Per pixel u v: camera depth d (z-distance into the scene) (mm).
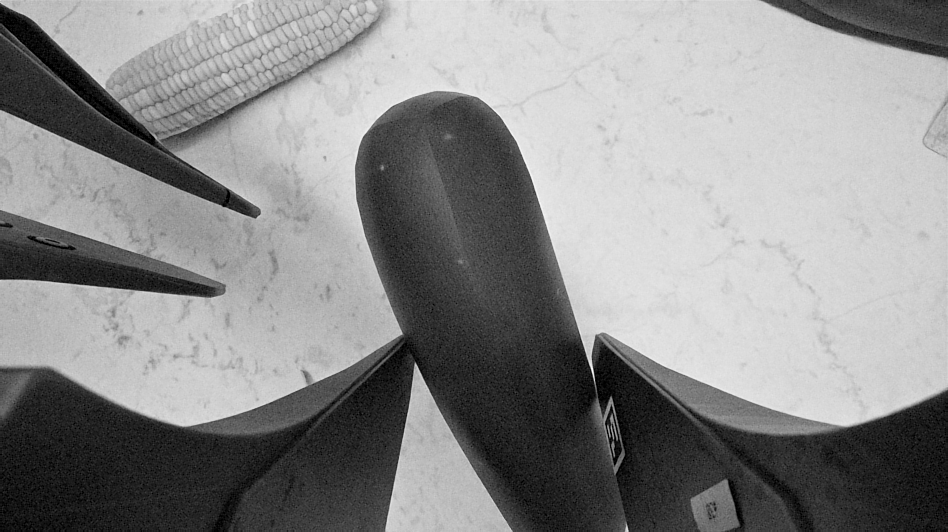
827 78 262
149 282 118
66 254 105
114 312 324
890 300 244
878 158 253
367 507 104
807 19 267
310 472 75
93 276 109
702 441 72
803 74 264
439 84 301
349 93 311
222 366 305
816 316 249
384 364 114
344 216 302
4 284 342
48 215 342
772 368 250
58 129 98
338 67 315
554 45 291
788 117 263
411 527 273
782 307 253
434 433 277
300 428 73
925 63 254
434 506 272
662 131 274
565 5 292
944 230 244
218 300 311
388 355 120
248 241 312
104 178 337
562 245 276
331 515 84
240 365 303
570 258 275
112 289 326
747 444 62
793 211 257
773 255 256
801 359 248
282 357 299
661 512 92
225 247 314
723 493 66
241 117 323
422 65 304
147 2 348
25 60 92
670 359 259
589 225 275
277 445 66
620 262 270
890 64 257
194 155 326
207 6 338
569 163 281
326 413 82
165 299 318
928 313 241
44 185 346
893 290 245
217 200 125
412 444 278
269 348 301
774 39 269
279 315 302
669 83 276
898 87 255
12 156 354
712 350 256
